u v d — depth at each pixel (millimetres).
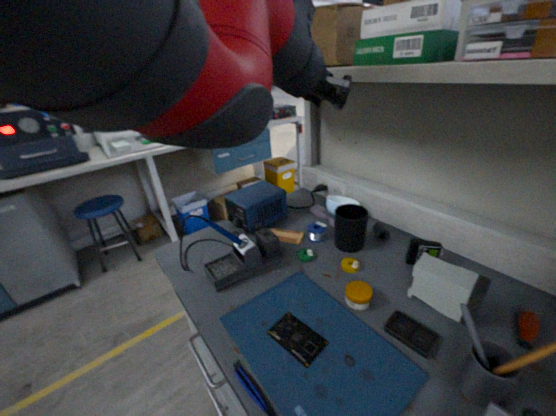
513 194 525
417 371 385
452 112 560
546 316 451
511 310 467
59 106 97
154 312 1484
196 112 136
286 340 444
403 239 673
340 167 875
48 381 1173
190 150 2402
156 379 1153
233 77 143
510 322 447
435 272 459
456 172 596
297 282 563
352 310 493
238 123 166
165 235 2188
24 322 1477
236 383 391
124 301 1571
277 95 2788
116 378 1168
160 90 107
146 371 1188
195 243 720
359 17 474
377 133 722
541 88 442
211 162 1994
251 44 182
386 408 347
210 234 755
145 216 2235
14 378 1191
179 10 94
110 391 1120
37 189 1676
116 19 79
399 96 638
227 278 556
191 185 2525
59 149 1394
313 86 364
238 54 165
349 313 483
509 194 530
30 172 1365
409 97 620
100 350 1294
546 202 489
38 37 70
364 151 777
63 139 1391
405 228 695
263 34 197
